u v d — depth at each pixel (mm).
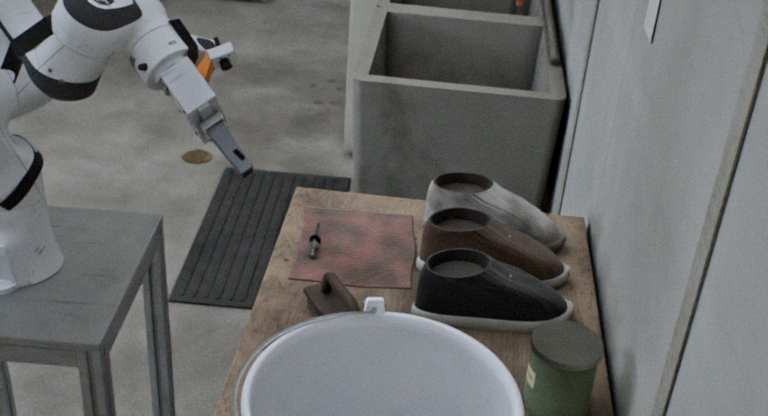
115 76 4525
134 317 2993
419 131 2546
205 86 1324
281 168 3867
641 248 1456
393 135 2561
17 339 1535
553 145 2539
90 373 1572
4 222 1597
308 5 5535
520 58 2970
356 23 3673
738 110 1028
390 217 1929
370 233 1874
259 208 3579
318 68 4761
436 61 3002
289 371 1159
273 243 3378
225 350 2886
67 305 1611
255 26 5196
